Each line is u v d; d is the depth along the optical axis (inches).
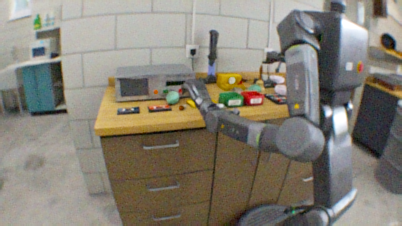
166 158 35.72
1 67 104.91
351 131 96.69
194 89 30.42
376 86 79.28
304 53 18.99
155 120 33.34
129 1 45.30
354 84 24.93
